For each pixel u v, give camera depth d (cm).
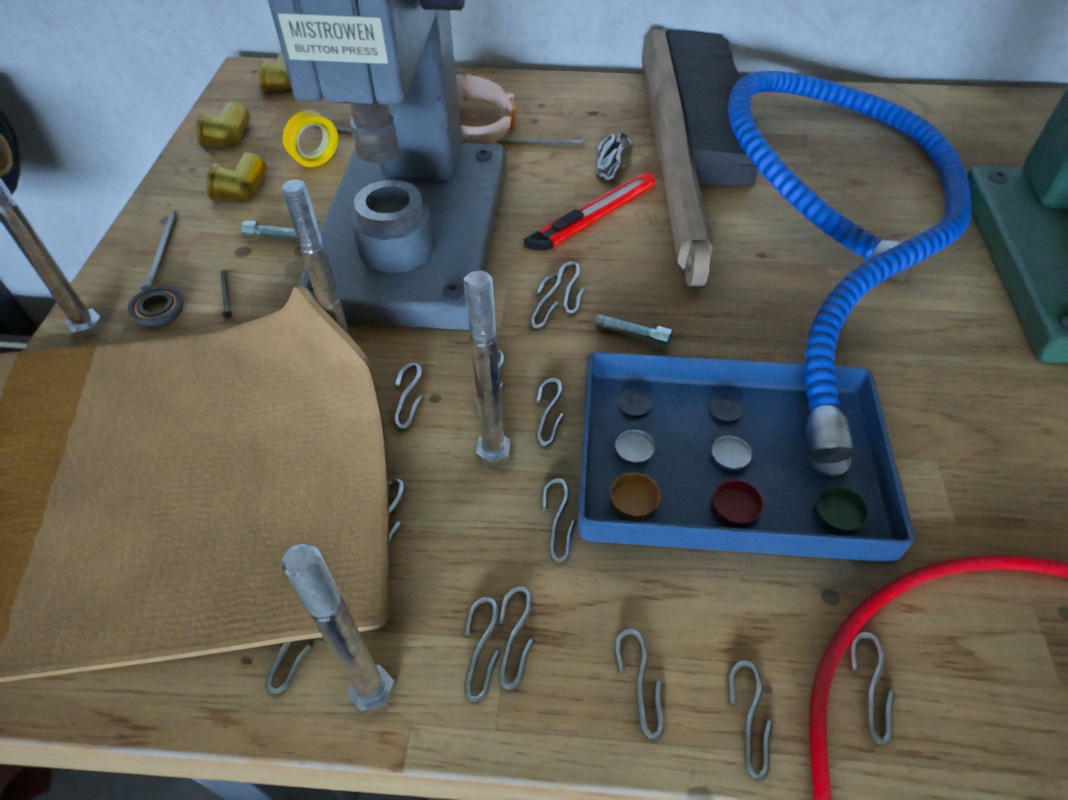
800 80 64.6
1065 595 38.4
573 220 55.8
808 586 38.6
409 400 46.2
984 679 35.7
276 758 33.5
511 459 43.5
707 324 50.3
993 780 33.0
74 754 34.6
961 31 67.8
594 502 41.4
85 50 75.6
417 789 35.2
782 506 41.2
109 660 35.7
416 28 41.4
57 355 47.9
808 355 44.0
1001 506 41.6
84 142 84.0
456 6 40.9
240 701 35.0
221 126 61.4
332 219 53.7
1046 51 68.7
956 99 67.9
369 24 36.5
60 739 34.0
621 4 68.1
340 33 37.0
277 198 58.8
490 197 55.4
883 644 36.8
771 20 68.3
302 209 37.9
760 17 68.1
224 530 40.1
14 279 101.9
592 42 71.0
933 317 50.8
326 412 44.0
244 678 35.7
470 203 54.9
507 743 33.9
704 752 33.7
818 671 35.0
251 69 71.1
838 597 38.3
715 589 38.5
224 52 74.6
